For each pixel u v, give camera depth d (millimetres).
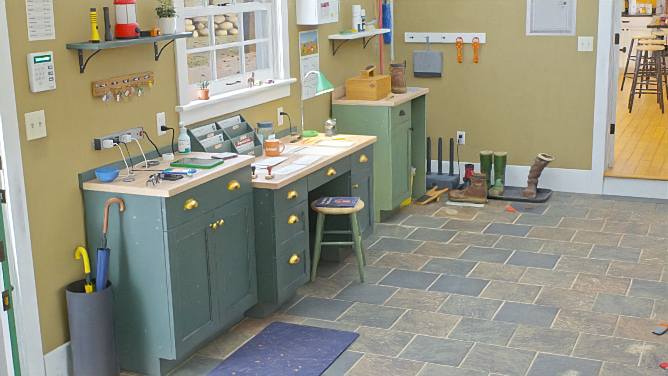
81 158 4048
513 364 4160
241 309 4576
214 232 4276
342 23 6628
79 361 3920
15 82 3638
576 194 7257
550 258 5674
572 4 7003
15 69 3633
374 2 7082
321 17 5919
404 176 6729
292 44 5902
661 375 4013
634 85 10046
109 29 4011
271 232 4627
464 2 7350
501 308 4855
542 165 7135
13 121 3620
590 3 6950
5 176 3615
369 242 6096
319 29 6268
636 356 4216
